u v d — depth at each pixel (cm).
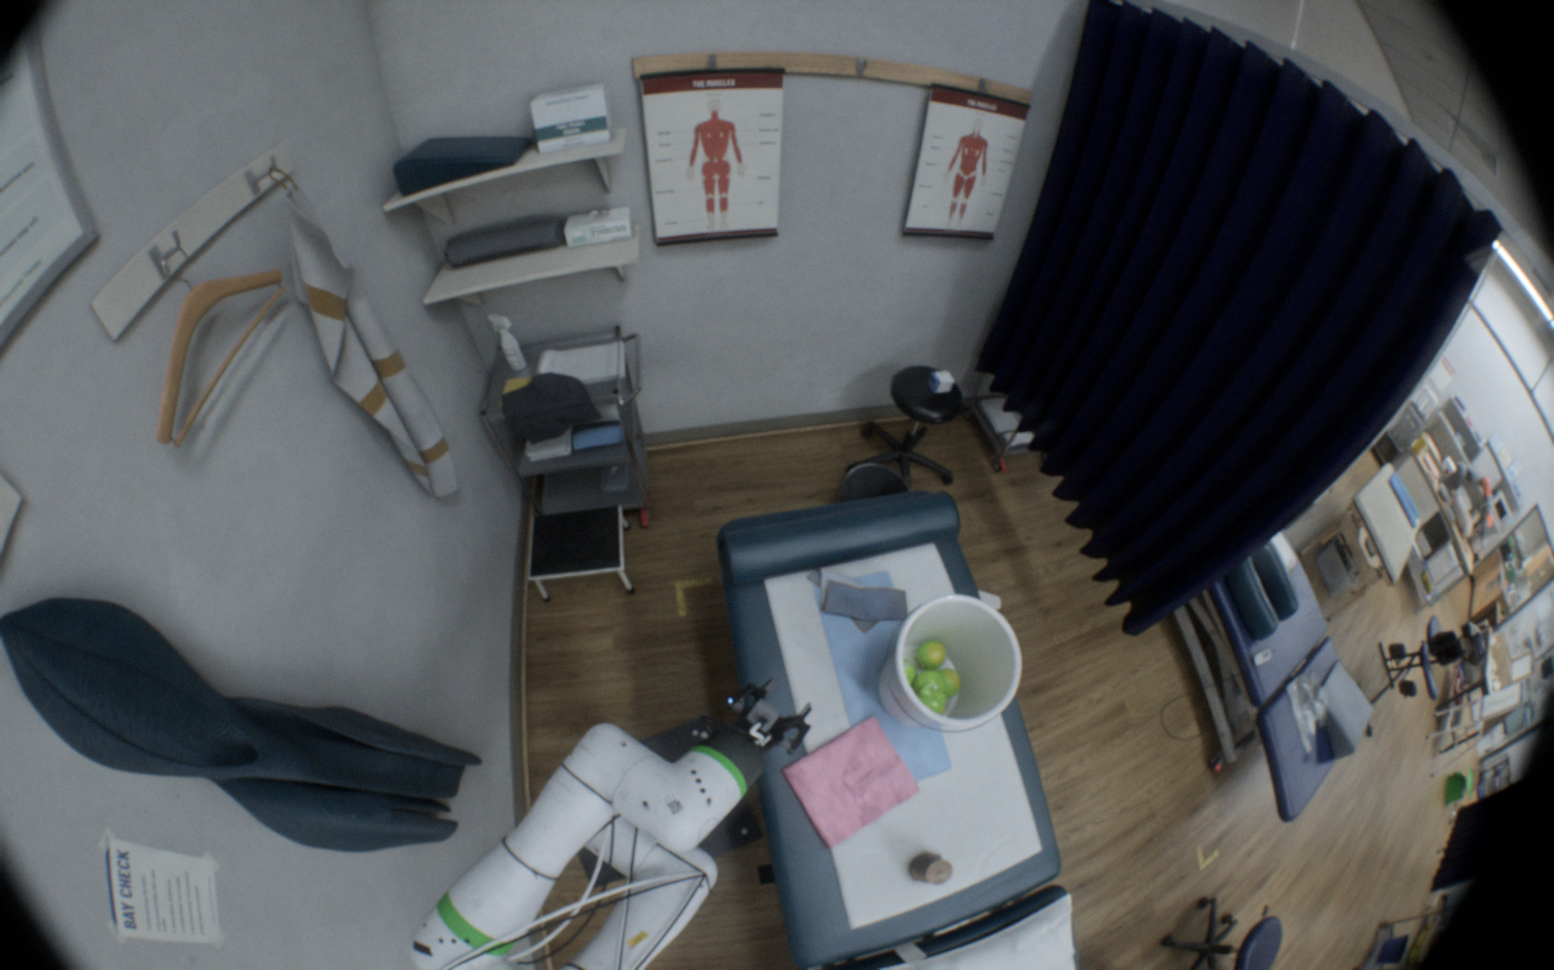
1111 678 163.9
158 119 20.8
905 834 84.1
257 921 23.7
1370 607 145.7
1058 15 91.4
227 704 36.8
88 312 19.0
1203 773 125.7
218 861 24.0
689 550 209.4
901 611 116.2
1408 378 28.5
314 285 66.6
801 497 226.1
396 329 114.4
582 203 139.9
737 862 132.3
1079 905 104.7
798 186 147.7
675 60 106.2
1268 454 75.2
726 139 127.3
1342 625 146.8
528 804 139.9
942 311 201.5
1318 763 75.1
